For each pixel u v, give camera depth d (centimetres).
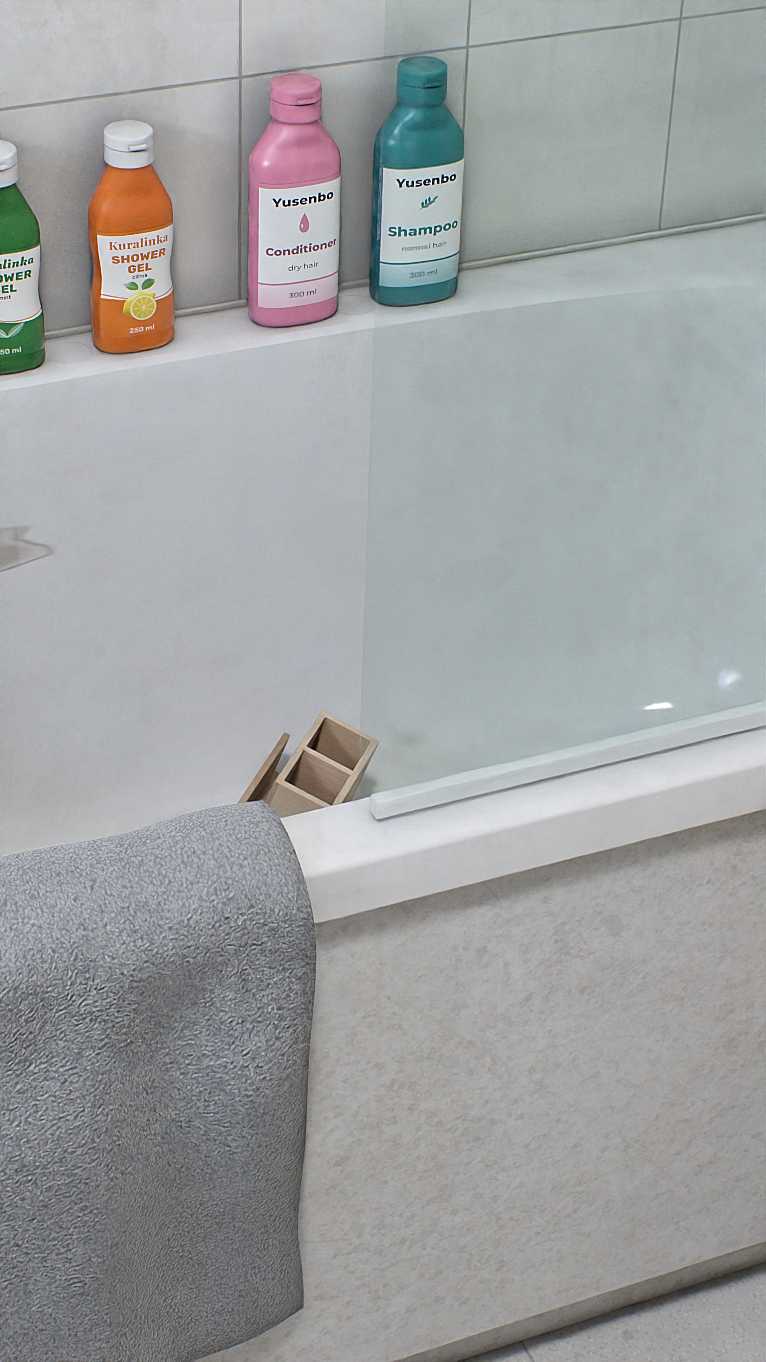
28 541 215.3
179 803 231.2
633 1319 202.9
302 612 230.2
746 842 175.5
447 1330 191.5
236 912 156.4
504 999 174.3
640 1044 182.6
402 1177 180.0
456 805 165.3
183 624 225.9
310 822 163.4
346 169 217.8
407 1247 184.4
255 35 207.7
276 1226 174.2
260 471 221.6
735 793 170.6
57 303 213.6
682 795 168.7
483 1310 191.9
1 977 151.5
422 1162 180.0
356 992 168.2
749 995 184.5
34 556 216.8
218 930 156.3
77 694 224.7
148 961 155.2
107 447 214.4
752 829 175.1
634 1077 184.3
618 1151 188.1
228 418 217.7
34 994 153.0
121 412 213.4
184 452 217.6
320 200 211.8
